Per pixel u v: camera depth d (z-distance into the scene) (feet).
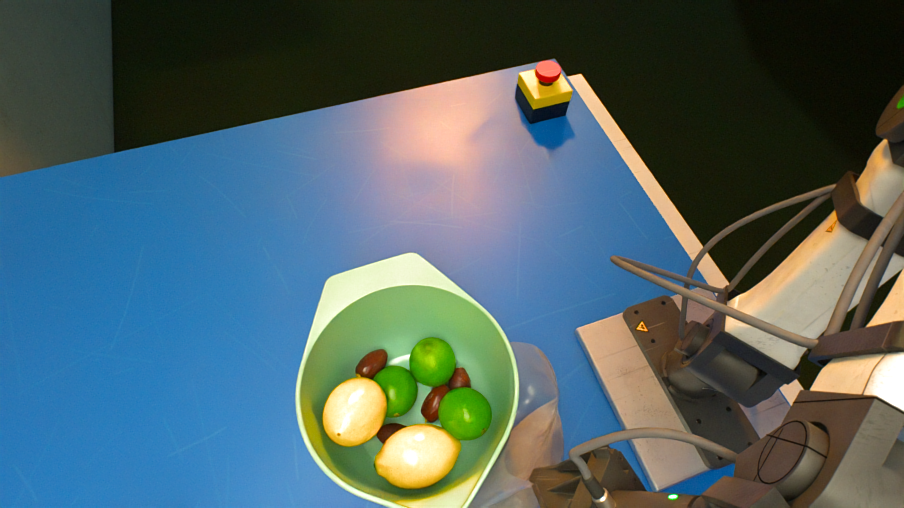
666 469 1.687
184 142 2.478
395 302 1.647
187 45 6.464
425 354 1.682
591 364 1.905
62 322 1.960
